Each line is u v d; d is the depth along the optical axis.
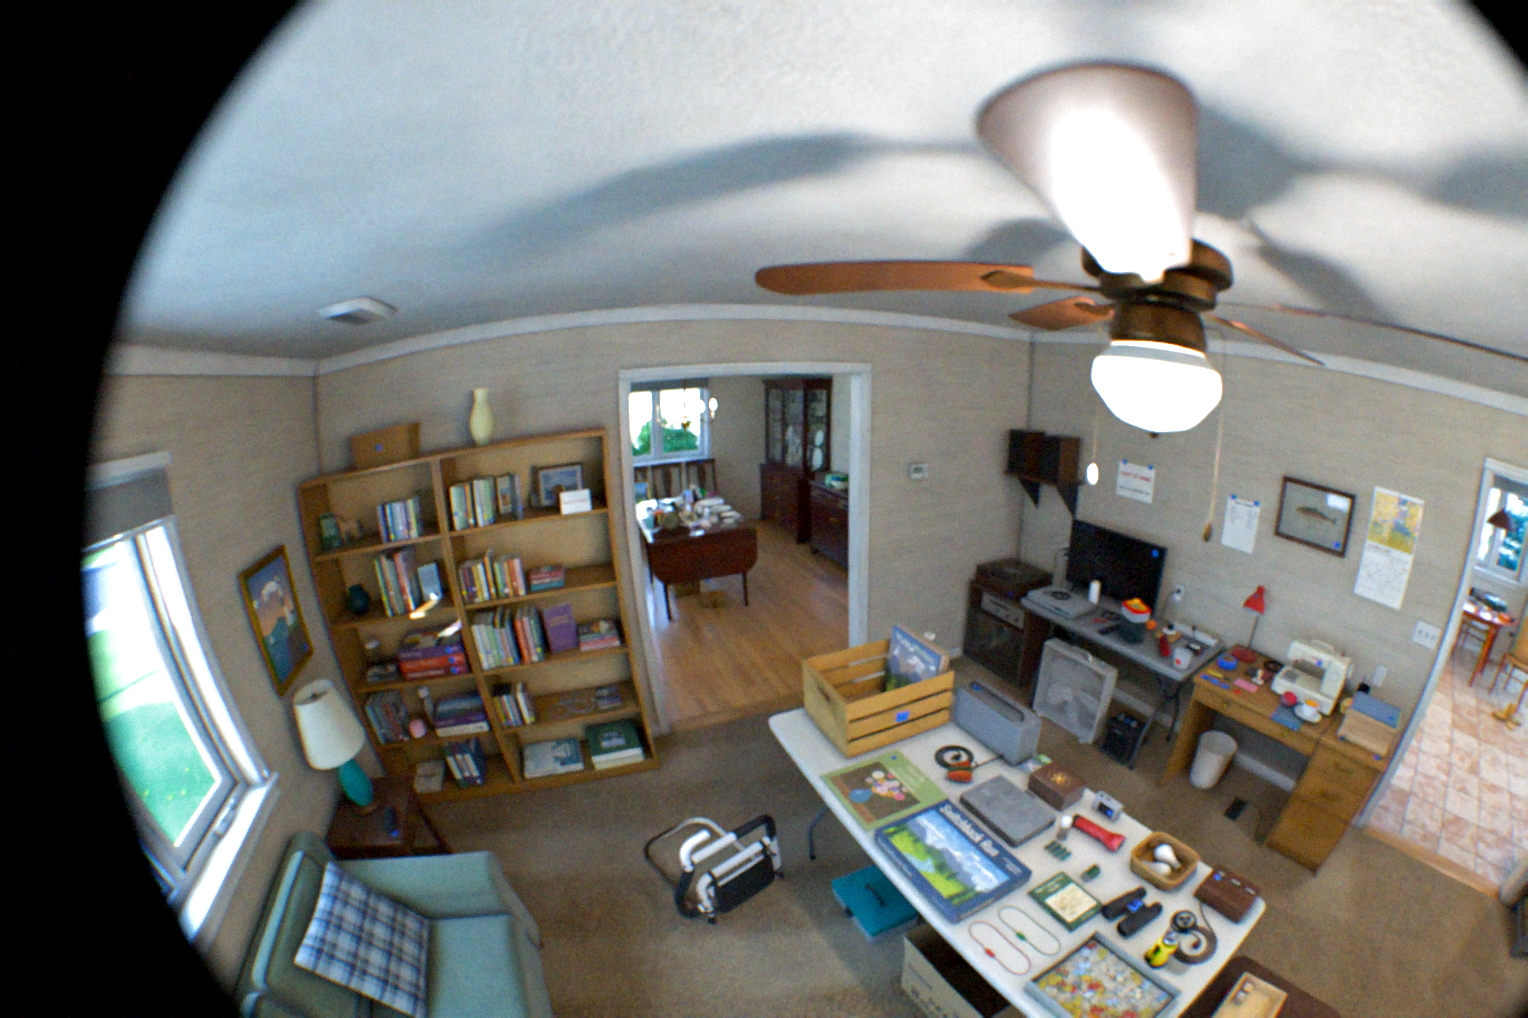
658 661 3.851
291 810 0.810
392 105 0.241
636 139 0.571
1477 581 3.183
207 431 0.623
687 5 0.277
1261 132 0.399
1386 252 0.566
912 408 3.333
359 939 0.625
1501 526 2.434
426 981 0.740
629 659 2.584
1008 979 0.962
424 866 1.052
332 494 1.584
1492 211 0.249
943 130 0.625
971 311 2.823
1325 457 2.039
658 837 2.166
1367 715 1.544
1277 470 2.310
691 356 2.550
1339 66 0.204
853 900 1.824
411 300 1.093
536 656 2.209
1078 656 3.057
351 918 0.657
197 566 0.584
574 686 2.609
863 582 3.475
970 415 3.585
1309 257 0.785
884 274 0.772
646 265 1.456
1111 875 1.269
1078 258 1.352
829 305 2.748
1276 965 1.224
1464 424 1.280
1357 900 1.352
